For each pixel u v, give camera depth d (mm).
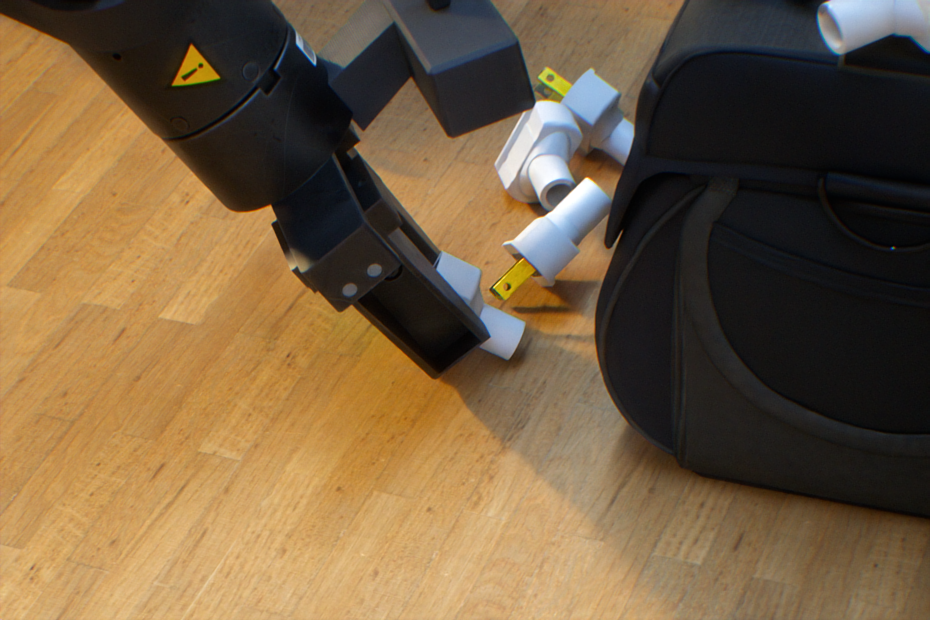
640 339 776
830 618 753
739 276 737
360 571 788
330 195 773
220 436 846
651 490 806
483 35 745
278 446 839
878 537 779
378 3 792
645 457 818
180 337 891
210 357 881
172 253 932
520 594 774
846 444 762
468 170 958
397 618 770
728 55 689
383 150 974
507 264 908
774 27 696
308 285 787
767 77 687
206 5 749
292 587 785
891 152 686
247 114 770
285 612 777
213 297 908
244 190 791
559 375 855
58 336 898
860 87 677
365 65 786
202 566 796
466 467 822
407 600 776
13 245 946
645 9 1042
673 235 744
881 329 728
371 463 828
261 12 766
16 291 922
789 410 762
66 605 788
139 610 783
